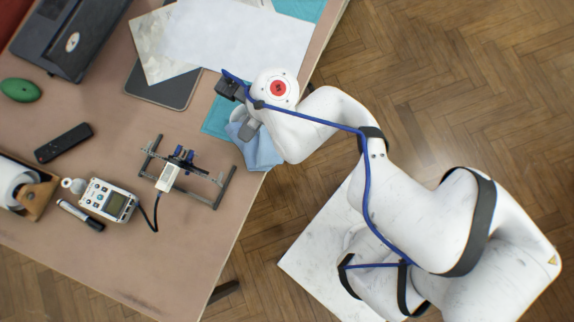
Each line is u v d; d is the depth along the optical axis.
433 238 0.470
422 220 0.480
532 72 1.744
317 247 1.088
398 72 1.776
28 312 1.623
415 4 1.847
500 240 0.529
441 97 1.739
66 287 1.638
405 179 0.519
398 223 0.495
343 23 1.844
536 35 1.782
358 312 1.046
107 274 0.931
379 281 0.685
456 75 1.759
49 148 0.990
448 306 0.519
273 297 1.588
